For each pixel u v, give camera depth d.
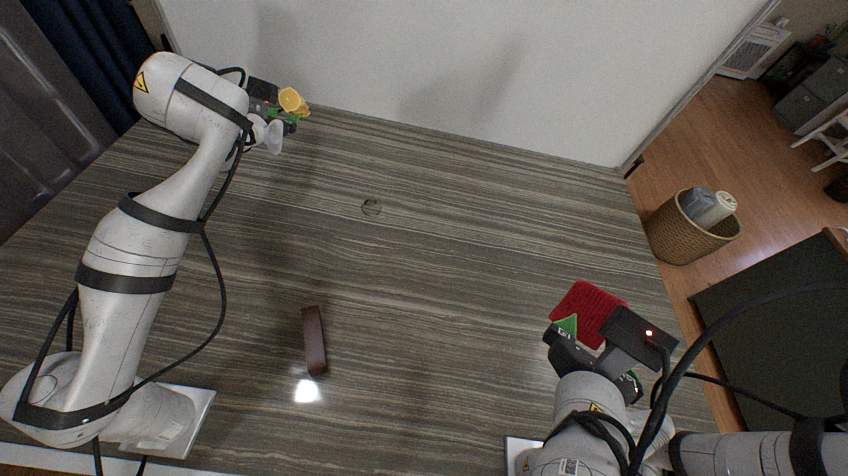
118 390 0.423
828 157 3.473
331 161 1.167
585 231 1.175
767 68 4.361
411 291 0.921
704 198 1.925
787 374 1.452
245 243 0.922
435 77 1.194
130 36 1.384
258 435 0.672
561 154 1.401
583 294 0.604
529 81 1.165
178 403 0.606
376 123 1.337
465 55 1.119
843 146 3.627
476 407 0.773
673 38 1.006
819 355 1.359
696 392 0.887
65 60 1.212
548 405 0.803
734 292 1.747
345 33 1.108
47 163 1.179
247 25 1.125
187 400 0.649
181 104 0.371
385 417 0.729
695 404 0.867
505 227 1.122
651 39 1.015
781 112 3.815
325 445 0.681
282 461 0.654
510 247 1.074
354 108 1.339
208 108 0.382
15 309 0.731
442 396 0.774
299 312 0.834
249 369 0.740
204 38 1.179
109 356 0.395
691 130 3.313
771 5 0.898
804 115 3.576
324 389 0.741
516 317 0.928
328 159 1.170
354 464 0.671
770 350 1.533
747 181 2.929
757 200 2.780
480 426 0.750
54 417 0.373
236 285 0.847
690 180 2.787
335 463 0.666
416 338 0.845
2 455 0.595
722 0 0.918
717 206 1.952
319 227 0.995
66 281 0.784
